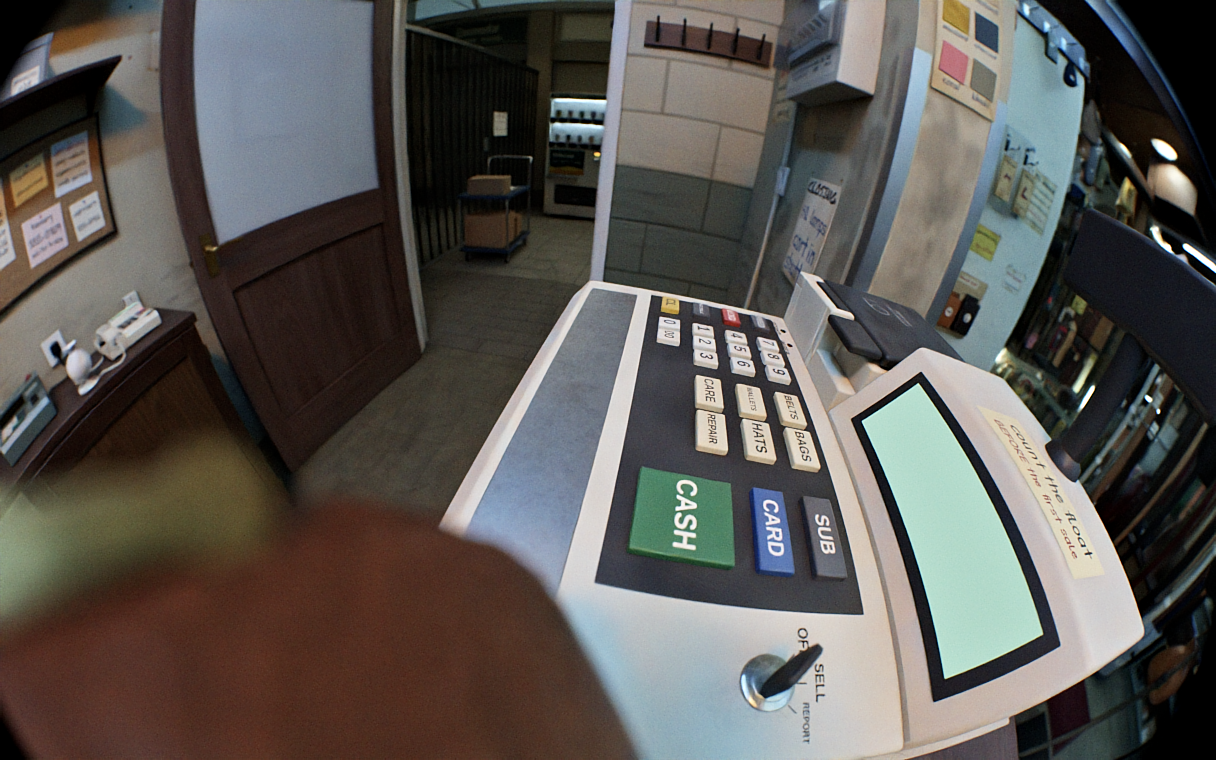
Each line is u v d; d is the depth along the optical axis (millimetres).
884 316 284
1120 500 408
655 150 1248
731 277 1501
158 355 604
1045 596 67
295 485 1346
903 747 83
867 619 133
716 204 1328
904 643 117
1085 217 79
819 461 213
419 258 3537
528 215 3779
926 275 460
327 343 1445
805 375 293
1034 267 702
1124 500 391
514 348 2287
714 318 357
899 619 127
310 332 1336
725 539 164
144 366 563
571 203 5014
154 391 609
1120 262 58
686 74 1036
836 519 179
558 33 4014
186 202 639
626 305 359
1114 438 427
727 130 1137
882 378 223
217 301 874
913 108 313
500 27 3998
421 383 1958
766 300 987
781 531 167
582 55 4181
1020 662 62
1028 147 487
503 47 4214
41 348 316
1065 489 99
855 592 144
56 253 300
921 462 163
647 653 127
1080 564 64
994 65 197
